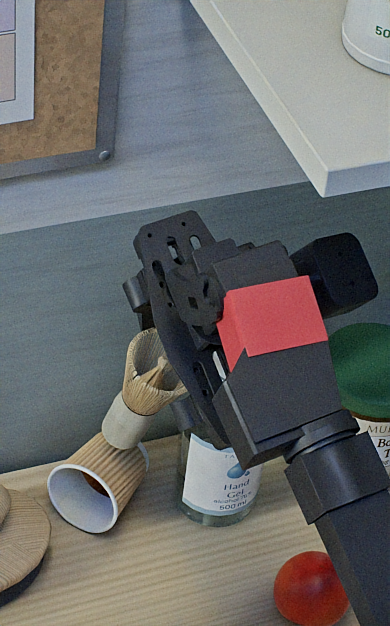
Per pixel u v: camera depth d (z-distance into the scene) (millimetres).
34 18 917
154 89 1012
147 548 1164
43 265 1081
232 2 914
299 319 857
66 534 1167
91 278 1108
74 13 925
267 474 1230
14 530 1105
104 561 1151
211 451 1121
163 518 1187
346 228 1172
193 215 995
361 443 847
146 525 1181
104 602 1124
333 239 982
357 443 847
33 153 986
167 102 1023
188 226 992
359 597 821
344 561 825
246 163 1088
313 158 815
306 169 826
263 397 837
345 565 826
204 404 964
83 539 1165
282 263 868
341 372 1145
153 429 1249
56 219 1057
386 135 830
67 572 1141
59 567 1143
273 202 1124
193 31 991
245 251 871
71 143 992
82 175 1039
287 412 836
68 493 1182
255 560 1166
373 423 1143
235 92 1040
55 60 943
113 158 1039
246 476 1146
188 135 1050
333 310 969
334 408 843
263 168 1097
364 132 830
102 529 1158
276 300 858
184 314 921
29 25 918
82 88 966
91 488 1197
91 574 1141
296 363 848
